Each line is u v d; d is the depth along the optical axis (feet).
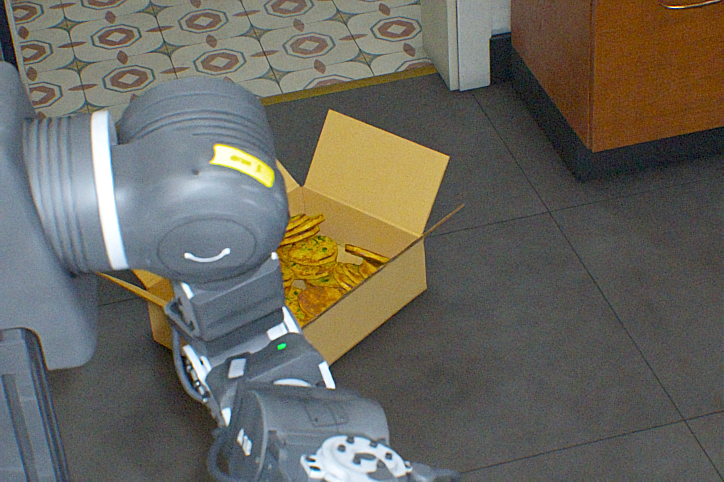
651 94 9.521
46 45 11.918
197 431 8.386
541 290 9.162
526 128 10.563
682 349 8.665
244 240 3.186
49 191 3.109
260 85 11.240
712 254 9.330
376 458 3.224
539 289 9.171
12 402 3.472
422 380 8.598
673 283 9.134
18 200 3.041
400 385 8.577
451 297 9.163
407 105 10.895
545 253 9.444
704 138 10.086
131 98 11.211
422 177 9.066
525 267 9.347
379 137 9.253
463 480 7.971
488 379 8.571
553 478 7.941
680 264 9.273
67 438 8.407
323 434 3.395
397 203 9.150
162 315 8.796
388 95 11.018
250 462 3.389
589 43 9.290
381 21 11.884
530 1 10.206
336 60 11.457
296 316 8.826
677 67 9.461
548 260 9.387
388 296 8.949
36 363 3.502
